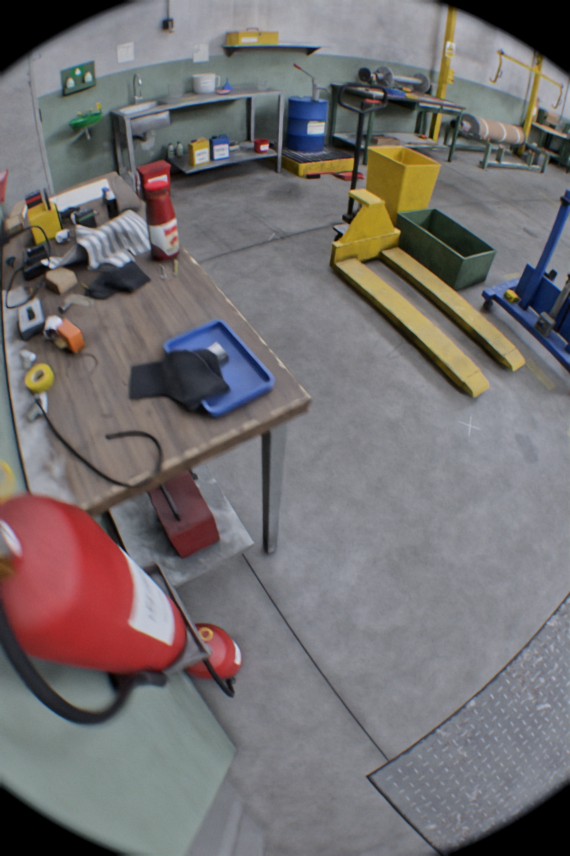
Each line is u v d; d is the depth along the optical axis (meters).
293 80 3.108
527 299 2.119
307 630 1.356
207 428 0.730
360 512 1.619
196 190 3.186
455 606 1.401
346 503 1.640
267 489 1.076
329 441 1.797
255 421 0.742
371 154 2.394
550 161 5.991
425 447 1.798
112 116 2.559
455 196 3.482
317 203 3.063
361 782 1.012
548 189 4.426
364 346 2.125
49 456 0.682
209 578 1.450
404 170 2.247
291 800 0.970
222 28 2.272
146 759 0.430
